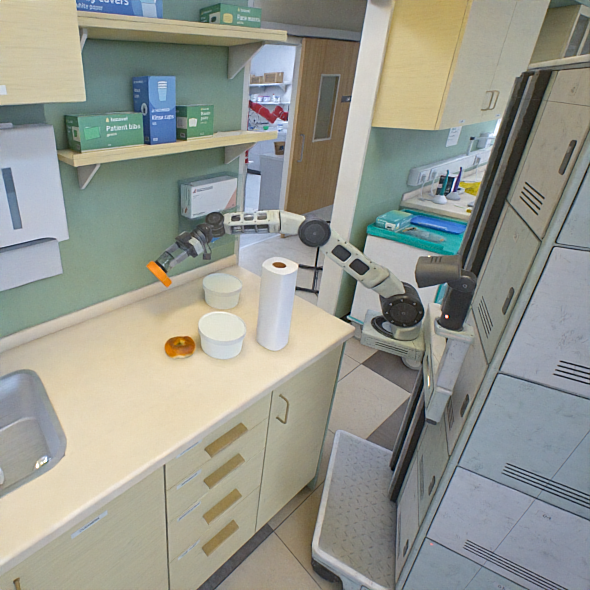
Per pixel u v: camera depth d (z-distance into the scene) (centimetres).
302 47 344.3
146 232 134.5
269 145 685.0
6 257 101.5
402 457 129.2
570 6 247.0
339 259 118.2
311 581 129.4
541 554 83.7
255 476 118.9
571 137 63.0
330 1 351.4
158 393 98.1
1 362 111.0
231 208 157.0
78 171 111.0
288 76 682.1
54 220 101.2
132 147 105.5
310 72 357.6
